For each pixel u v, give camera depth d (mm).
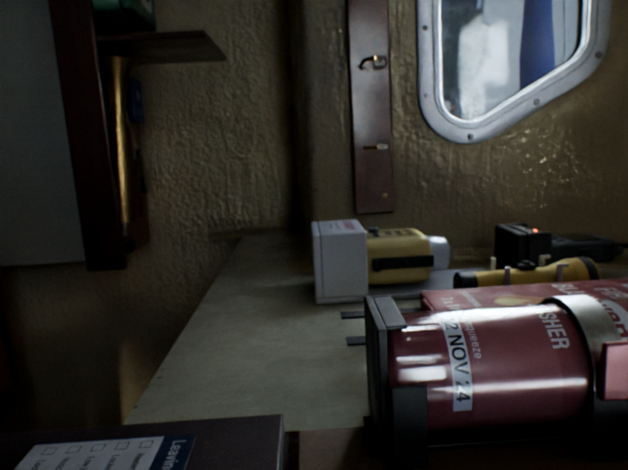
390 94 807
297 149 1151
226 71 1211
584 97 780
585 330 325
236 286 783
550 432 353
